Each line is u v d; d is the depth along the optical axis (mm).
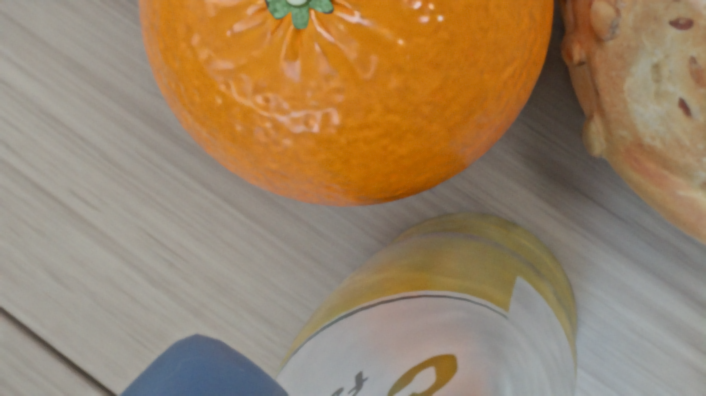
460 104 127
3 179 199
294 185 136
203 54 125
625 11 140
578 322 177
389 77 121
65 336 201
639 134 144
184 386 56
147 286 195
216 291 192
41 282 200
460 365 80
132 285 196
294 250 187
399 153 129
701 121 139
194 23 124
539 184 175
